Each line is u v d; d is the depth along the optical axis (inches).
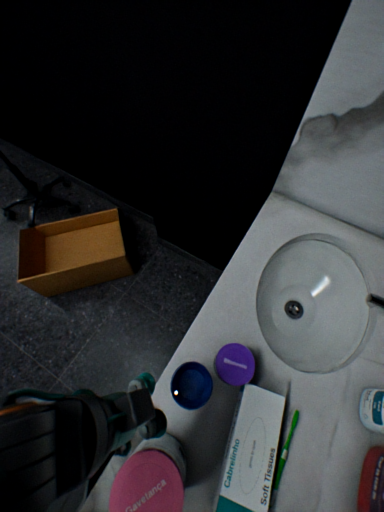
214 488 18.82
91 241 72.29
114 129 49.28
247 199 37.68
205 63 25.13
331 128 23.25
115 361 56.98
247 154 31.15
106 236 73.14
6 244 71.91
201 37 23.44
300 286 33.92
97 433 8.35
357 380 22.38
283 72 22.09
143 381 13.07
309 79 21.46
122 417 9.64
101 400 9.57
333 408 21.34
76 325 60.86
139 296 64.49
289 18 19.06
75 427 8.21
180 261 69.45
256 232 30.05
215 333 24.31
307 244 32.05
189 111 30.76
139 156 44.00
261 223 30.70
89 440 8.27
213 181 38.62
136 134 39.69
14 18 40.39
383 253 28.71
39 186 82.79
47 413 7.26
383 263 28.09
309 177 28.58
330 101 21.59
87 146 60.31
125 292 65.01
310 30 18.96
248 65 23.16
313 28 18.78
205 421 20.85
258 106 25.67
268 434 18.85
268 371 22.71
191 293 64.94
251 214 39.96
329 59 19.42
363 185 25.90
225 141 31.40
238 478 17.61
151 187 50.22
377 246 29.16
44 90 51.64
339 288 31.66
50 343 58.82
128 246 66.92
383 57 17.74
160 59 27.41
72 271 56.55
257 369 22.78
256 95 24.91
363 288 28.72
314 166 27.18
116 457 19.69
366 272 28.35
